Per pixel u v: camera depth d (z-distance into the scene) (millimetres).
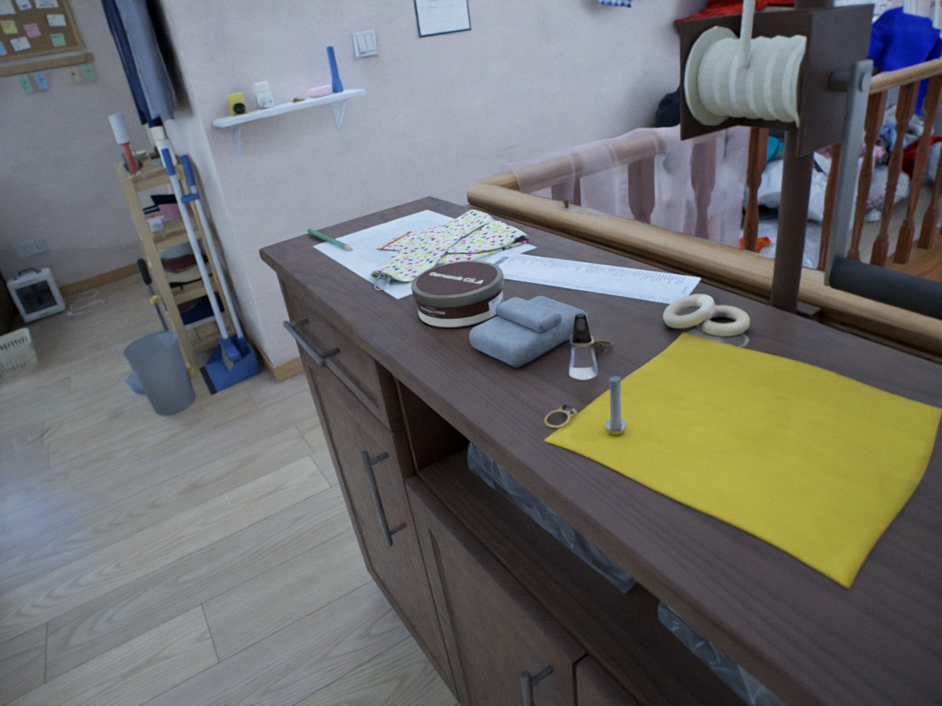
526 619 577
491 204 1072
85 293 3594
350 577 1401
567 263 742
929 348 521
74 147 3362
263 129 1933
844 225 458
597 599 564
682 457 410
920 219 2859
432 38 2133
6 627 1371
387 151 2197
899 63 3395
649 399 474
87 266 3619
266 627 1298
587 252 768
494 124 2399
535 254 784
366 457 769
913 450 379
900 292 426
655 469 403
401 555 961
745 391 465
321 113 2018
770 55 436
